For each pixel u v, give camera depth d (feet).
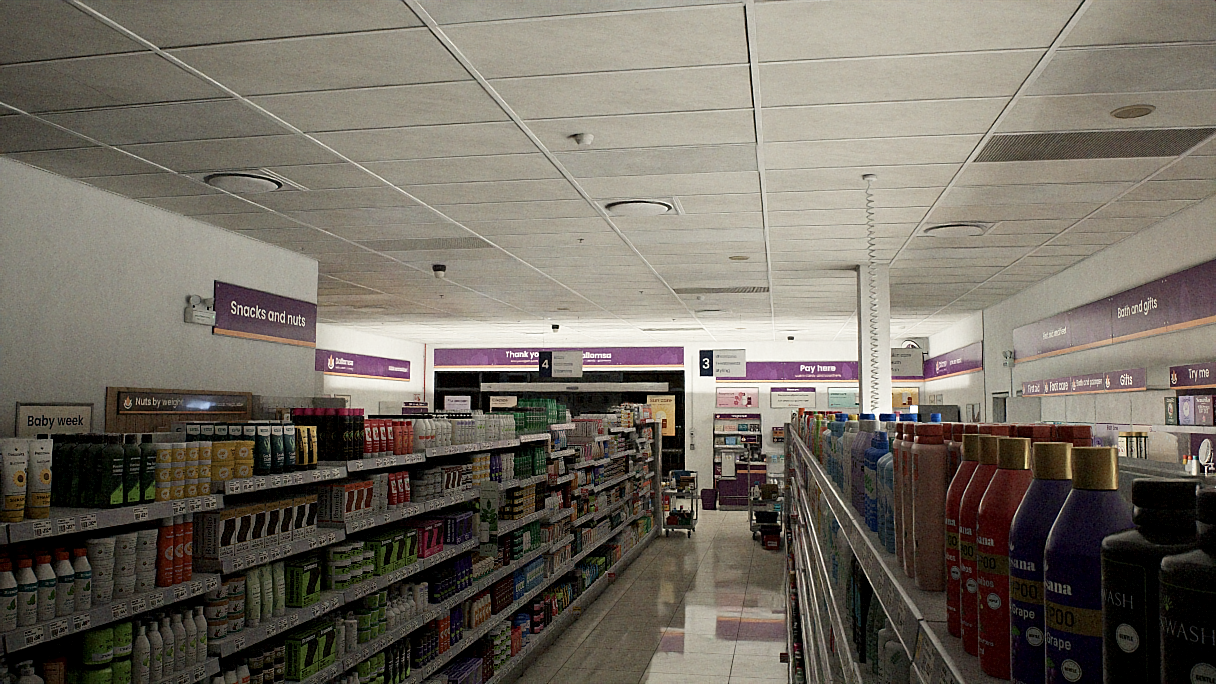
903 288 36.403
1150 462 6.274
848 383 62.988
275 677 11.194
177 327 23.005
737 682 20.679
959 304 41.937
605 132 16.224
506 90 14.090
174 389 22.776
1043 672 2.019
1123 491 4.741
